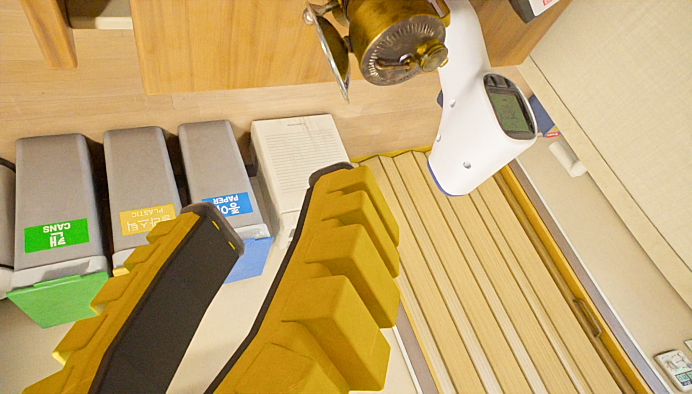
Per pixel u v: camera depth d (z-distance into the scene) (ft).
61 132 4.785
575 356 6.518
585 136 1.454
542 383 6.198
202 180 4.888
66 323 4.898
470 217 7.264
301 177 5.282
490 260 6.952
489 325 6.352
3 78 4.058
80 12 1.071
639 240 1.357
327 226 0.324
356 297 0.278
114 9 1.102
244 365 0.254
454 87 1.019
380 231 0.343
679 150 1.233
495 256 6.962
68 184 4.520
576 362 6.489
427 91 6.321
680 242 1.270
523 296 6.677
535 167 7.820
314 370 0.231
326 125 5.792
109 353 0.335
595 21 1.378
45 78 4.171
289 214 4.996
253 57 1.155
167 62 1.083
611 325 6.517
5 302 4.878
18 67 4.005
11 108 4.346
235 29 1.064
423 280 6.472
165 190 4.724
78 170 4.624
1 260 4.330
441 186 1.065
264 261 5.134
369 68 0.856
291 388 0.225
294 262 0.308
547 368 6.277
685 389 6.232
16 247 4.127
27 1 0.908
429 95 6.424
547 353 6.345
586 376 6.407
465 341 6.098
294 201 5.097
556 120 1.541
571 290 6.866
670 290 7.124
